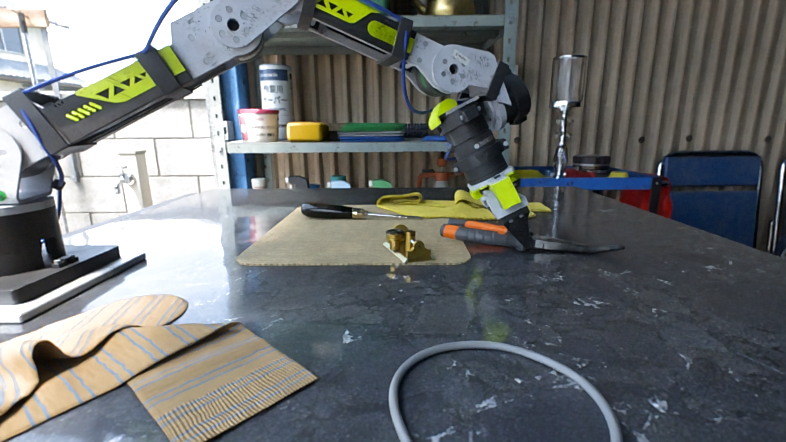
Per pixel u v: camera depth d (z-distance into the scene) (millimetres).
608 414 229
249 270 479
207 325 326
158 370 279
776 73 1600
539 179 1291
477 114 501
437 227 660
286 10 422
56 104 389
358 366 286
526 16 1552
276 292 415
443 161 1535
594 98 1629
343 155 1696
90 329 320
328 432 225
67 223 2169
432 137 1255
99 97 396
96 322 350
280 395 252
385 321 351
